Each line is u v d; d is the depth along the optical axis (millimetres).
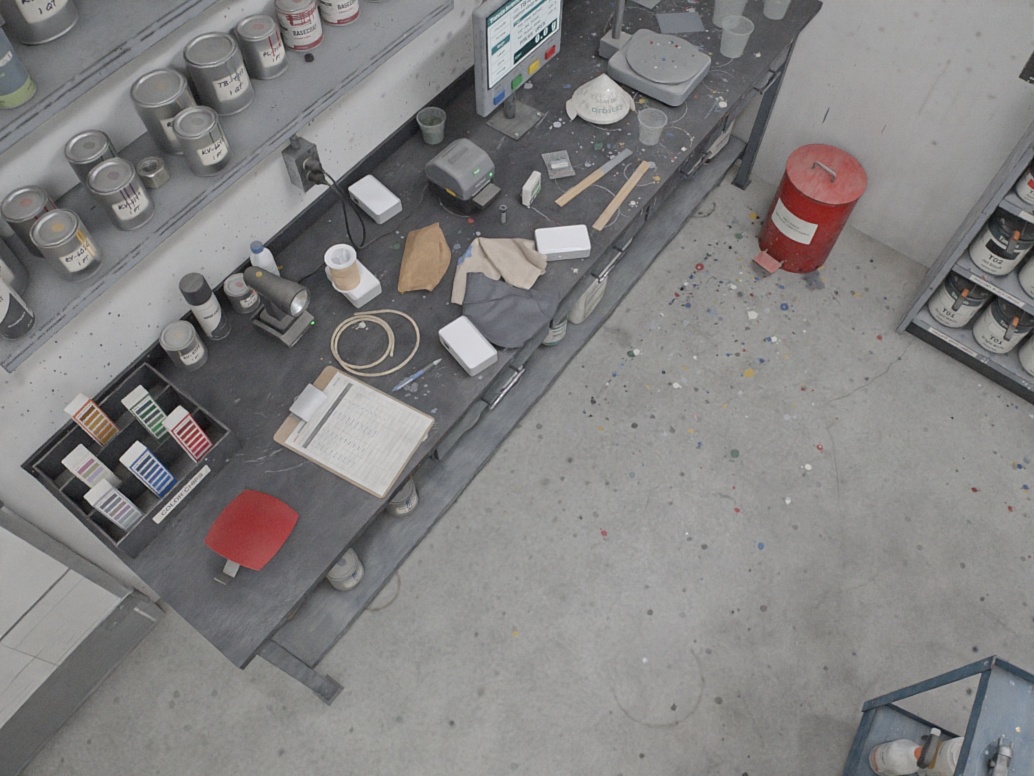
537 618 2514
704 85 2429
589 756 2312
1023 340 2902
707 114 2364
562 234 2072
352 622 2329
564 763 2302
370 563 2392
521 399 2674
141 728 2324
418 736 2334
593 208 2172
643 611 2528
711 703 2389
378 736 2332
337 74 1610
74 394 1748
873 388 2941
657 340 3033
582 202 2182
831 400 2913
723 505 2708
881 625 2506
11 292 1233
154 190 1451
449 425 1843
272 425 1837
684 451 2806
